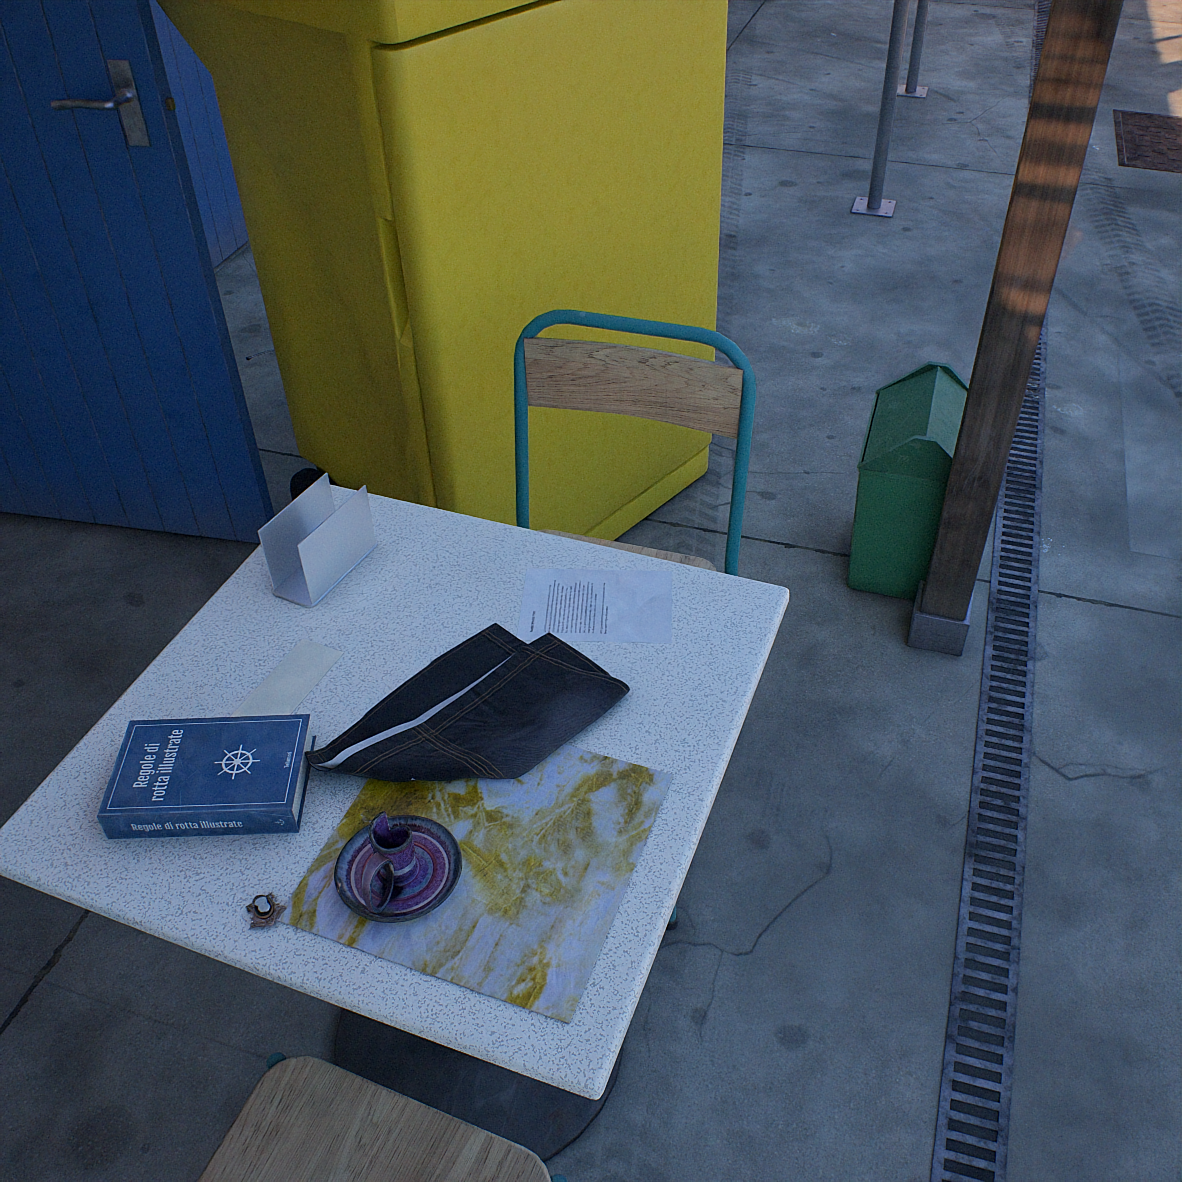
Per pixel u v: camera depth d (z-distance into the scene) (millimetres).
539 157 1908
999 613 2409
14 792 2096
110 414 2453
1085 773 2086
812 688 2261
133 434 2478
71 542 2652
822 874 1936
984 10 5881
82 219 2141
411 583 1393
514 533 1462
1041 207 1715
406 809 1133
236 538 2628
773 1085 1663
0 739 2194
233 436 2423
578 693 1222
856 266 3640
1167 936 1829
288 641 1320
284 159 1947
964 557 2172
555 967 1000
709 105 2193
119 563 2590
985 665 2295
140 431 2467
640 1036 1725
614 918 1039
